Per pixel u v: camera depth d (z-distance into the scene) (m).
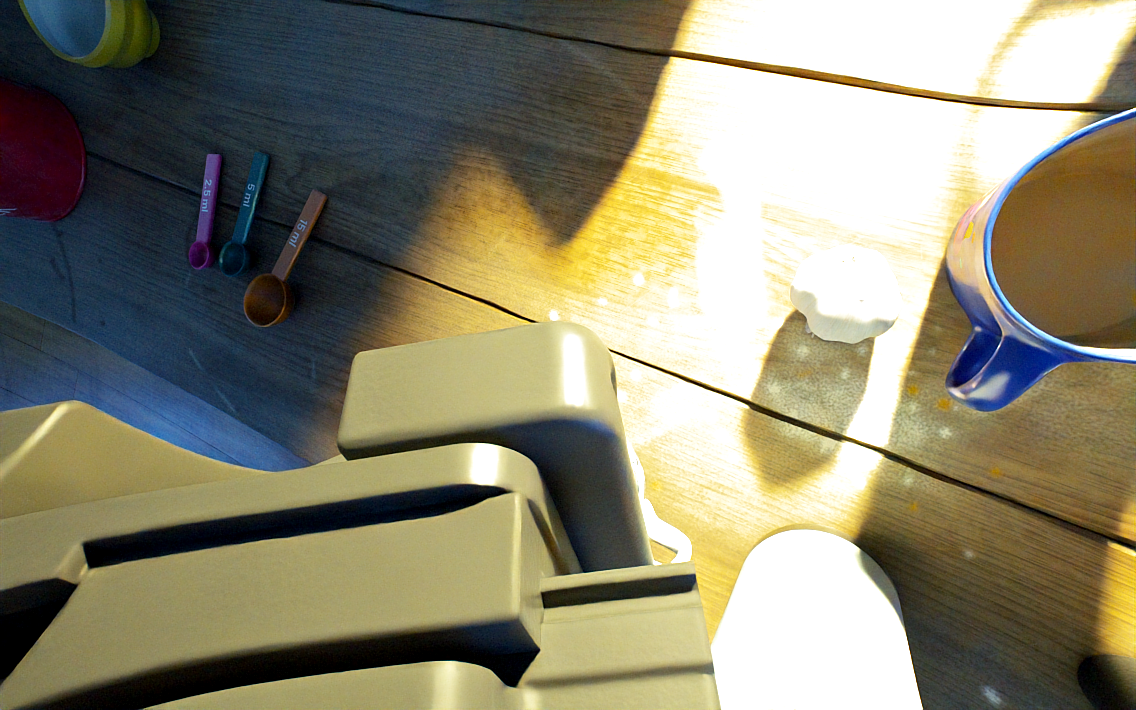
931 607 0.322
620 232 0.382
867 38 0.320
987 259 0.219
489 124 0.418
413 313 0.454
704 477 0.368
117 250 0.598
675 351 0.371
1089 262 0.283
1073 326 0.286
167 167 0.561
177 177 0.556
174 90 0.550
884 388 0.325
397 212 0.455
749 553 0.342
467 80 0.423
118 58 0.525
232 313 0.536
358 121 0.465
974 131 0.303
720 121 0.353
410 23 0.440
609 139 0.382
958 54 0.305
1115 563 0.293
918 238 0.315
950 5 0.305
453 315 0.439
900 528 0.326
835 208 0.330
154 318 0.581
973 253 0.236
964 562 0.315
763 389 0.351
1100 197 0.281
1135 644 0.295
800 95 0.335
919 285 0.316
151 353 0.586
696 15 0.356
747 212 0.349
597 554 0.057
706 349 0.363
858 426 0.331
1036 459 0.300
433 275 0.444
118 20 0.507
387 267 0.463
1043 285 0.289
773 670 0.204
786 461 0.348
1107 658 0.295
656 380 0.377
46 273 0.643
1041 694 0.308
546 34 0.398
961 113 0.305
